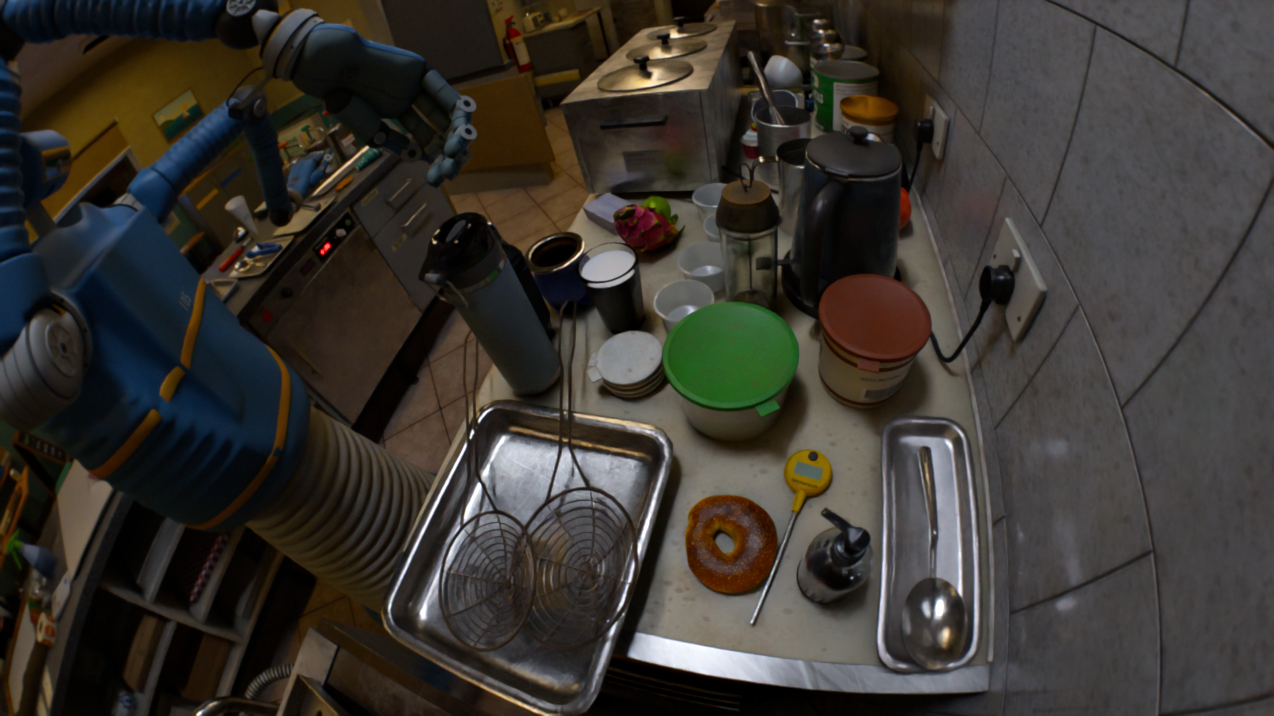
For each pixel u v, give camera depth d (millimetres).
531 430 570
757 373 460
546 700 327
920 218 702
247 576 1119
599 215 828
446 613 428
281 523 707
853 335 441
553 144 3414
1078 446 243
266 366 700
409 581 434
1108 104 185
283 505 697
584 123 781
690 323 524
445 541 485
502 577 451
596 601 396
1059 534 244
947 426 442
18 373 178
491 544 479
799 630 362
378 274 1622
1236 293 93
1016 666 239
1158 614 112
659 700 987
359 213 1509
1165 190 144
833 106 887
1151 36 118
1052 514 262
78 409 310
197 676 786
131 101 2649
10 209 160
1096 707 127
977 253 478
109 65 2192
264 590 1114
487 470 548
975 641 290
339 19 3594
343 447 862
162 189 592
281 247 1247
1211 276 112
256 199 4392
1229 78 67
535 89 3853
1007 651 264
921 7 563
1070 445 255
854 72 846
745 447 505
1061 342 284
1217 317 109
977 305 479
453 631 397
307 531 739
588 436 539
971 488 388
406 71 436
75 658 467
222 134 722
